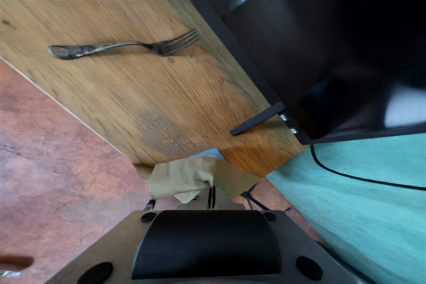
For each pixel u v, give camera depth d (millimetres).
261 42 122
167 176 144
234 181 162
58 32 151
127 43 158
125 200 720
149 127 182
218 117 207
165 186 137
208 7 133
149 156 184
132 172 721
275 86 148
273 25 105
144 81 177
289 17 95
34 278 637
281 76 134
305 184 577
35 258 633
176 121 191
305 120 154
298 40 101
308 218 976
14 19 141
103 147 679
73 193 657
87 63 160
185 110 193
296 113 156
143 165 183
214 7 128
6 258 606
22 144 597
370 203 375
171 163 157
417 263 437
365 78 91
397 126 99
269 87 155
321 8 81
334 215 612
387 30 71
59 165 636
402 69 77
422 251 374
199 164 138
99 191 686
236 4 112
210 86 201
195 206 75
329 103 121
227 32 139
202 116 200
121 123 173
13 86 577
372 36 76
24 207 611
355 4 72
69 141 641
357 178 195
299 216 1055
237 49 146
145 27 173
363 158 283
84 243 682
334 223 689
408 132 97
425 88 77
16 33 142
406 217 322
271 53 123
